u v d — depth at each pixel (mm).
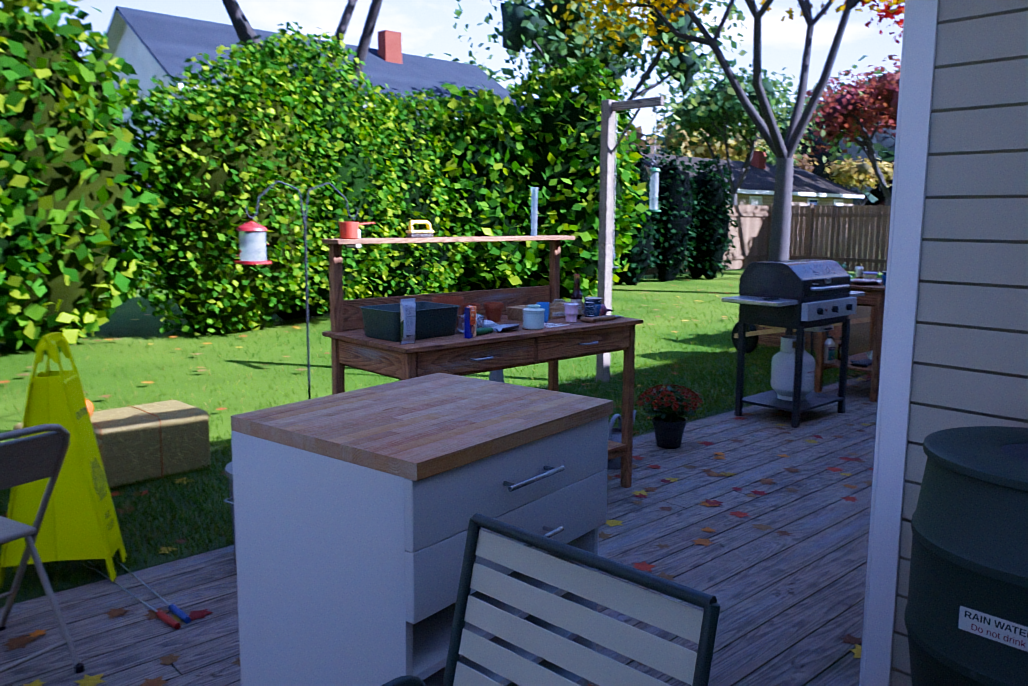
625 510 4138
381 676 1850
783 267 5743
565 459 2170
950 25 2215
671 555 3594
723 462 4965
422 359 3459
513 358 3809
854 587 3298
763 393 6328
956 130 2226
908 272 2337
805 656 2776
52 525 3219
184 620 2958
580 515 2252
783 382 6044
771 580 3355
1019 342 2161
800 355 5711
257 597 2114
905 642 2448
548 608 1353
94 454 3352
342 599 1906
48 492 2663
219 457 4884
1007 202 2153
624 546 3687
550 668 2431
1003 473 1701
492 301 4466
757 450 5220
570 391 6818
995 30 2139
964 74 2200
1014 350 2171
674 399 5110
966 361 2258
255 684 2161
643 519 4018
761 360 8355
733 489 4470
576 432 2200
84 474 3205
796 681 2626
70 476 3214
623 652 1250
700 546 3694
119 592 3207
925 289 2320
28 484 3179
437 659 1891
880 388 2424
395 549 1779
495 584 1434
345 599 1900
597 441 2288
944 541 1811
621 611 1263
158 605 3103
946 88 2235
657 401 5130
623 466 4472
